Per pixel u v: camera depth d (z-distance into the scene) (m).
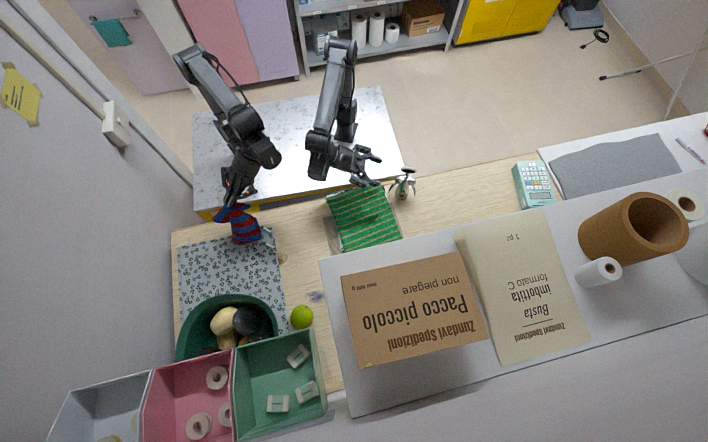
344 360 0.483
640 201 0.494
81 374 0.679
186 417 0.587
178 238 1.116
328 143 0.890
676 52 2.412
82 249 0.760
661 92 2.560
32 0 0.765
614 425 0.212
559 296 0.499
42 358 0.602
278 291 1.052
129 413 0.588
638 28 2.630
